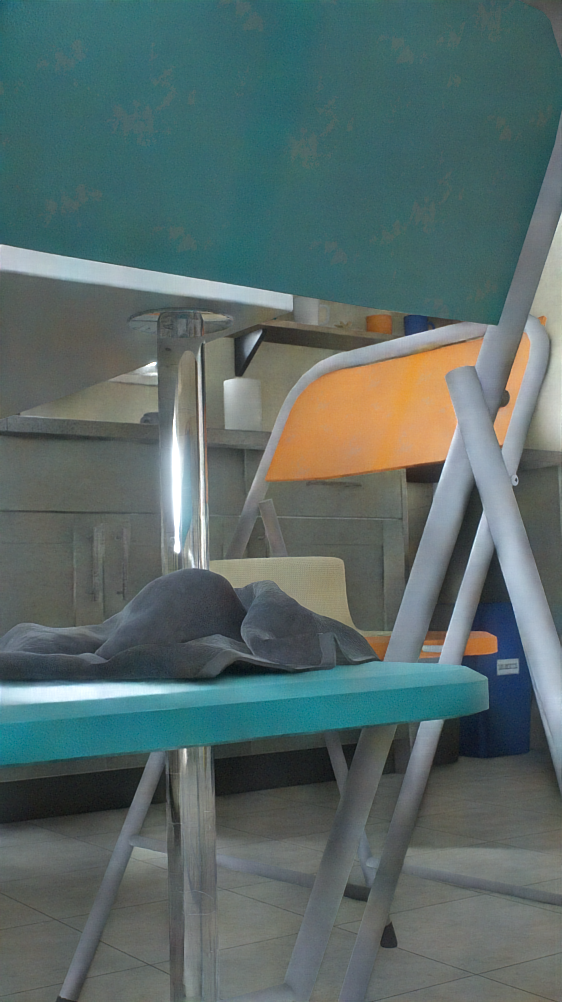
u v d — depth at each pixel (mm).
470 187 671
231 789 3093
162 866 2258
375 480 3346
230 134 568
